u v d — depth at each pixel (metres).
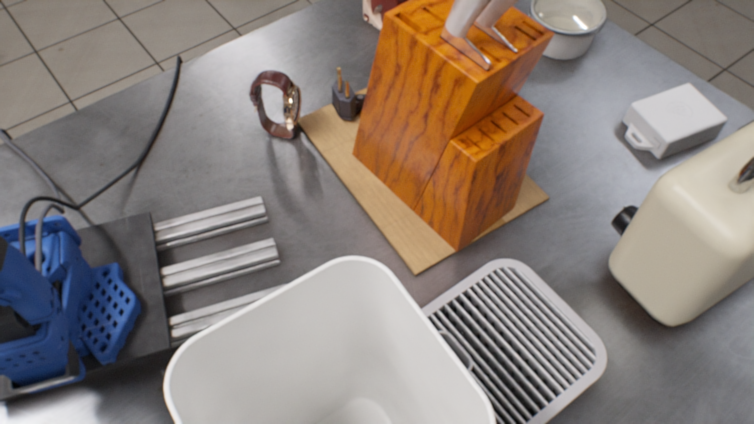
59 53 2.095
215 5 2.255
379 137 0.583
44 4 2.247
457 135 0.492
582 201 0.628
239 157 0.660
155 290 0.537
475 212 0.548
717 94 0.720
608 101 0.712
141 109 0.700
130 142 0.671
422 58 0.457
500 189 0.553
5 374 0.421
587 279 0.576
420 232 0.600
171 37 2.149
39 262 0.457
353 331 0.399
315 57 0.754
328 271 0.327
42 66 2.057
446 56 0.436
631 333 0.544
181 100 0.709
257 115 0.696
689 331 0.546
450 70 0.437
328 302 0.353
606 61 0.752
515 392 0.492
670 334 0.544
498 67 0.430
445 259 0.587
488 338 0.508
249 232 0.604
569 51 0.741
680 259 0.467
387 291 0.336
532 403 0.477
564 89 0.724
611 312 0.556
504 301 0.534
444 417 0.353
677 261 0.471
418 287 0.570
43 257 0.484
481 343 0.523
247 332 0.324
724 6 2.265
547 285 0.537
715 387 0.517
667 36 2.167
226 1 2.269
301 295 0.329
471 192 0.510
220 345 0.317
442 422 0.361
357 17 0.799
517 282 0.541
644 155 0.665
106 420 0.498
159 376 0.519
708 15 2.235
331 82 0.728
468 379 0.288
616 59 0.754
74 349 0.455
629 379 0.520
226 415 0.378
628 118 0.684
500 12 0.424
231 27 2.183
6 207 0.620
